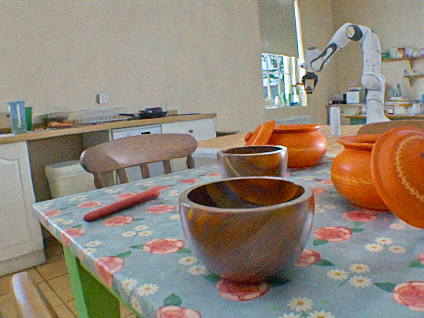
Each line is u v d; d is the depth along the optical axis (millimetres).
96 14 2791
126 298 365
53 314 379
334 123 2126
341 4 5777
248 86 4314
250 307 300
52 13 2508
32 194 2017
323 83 5767
